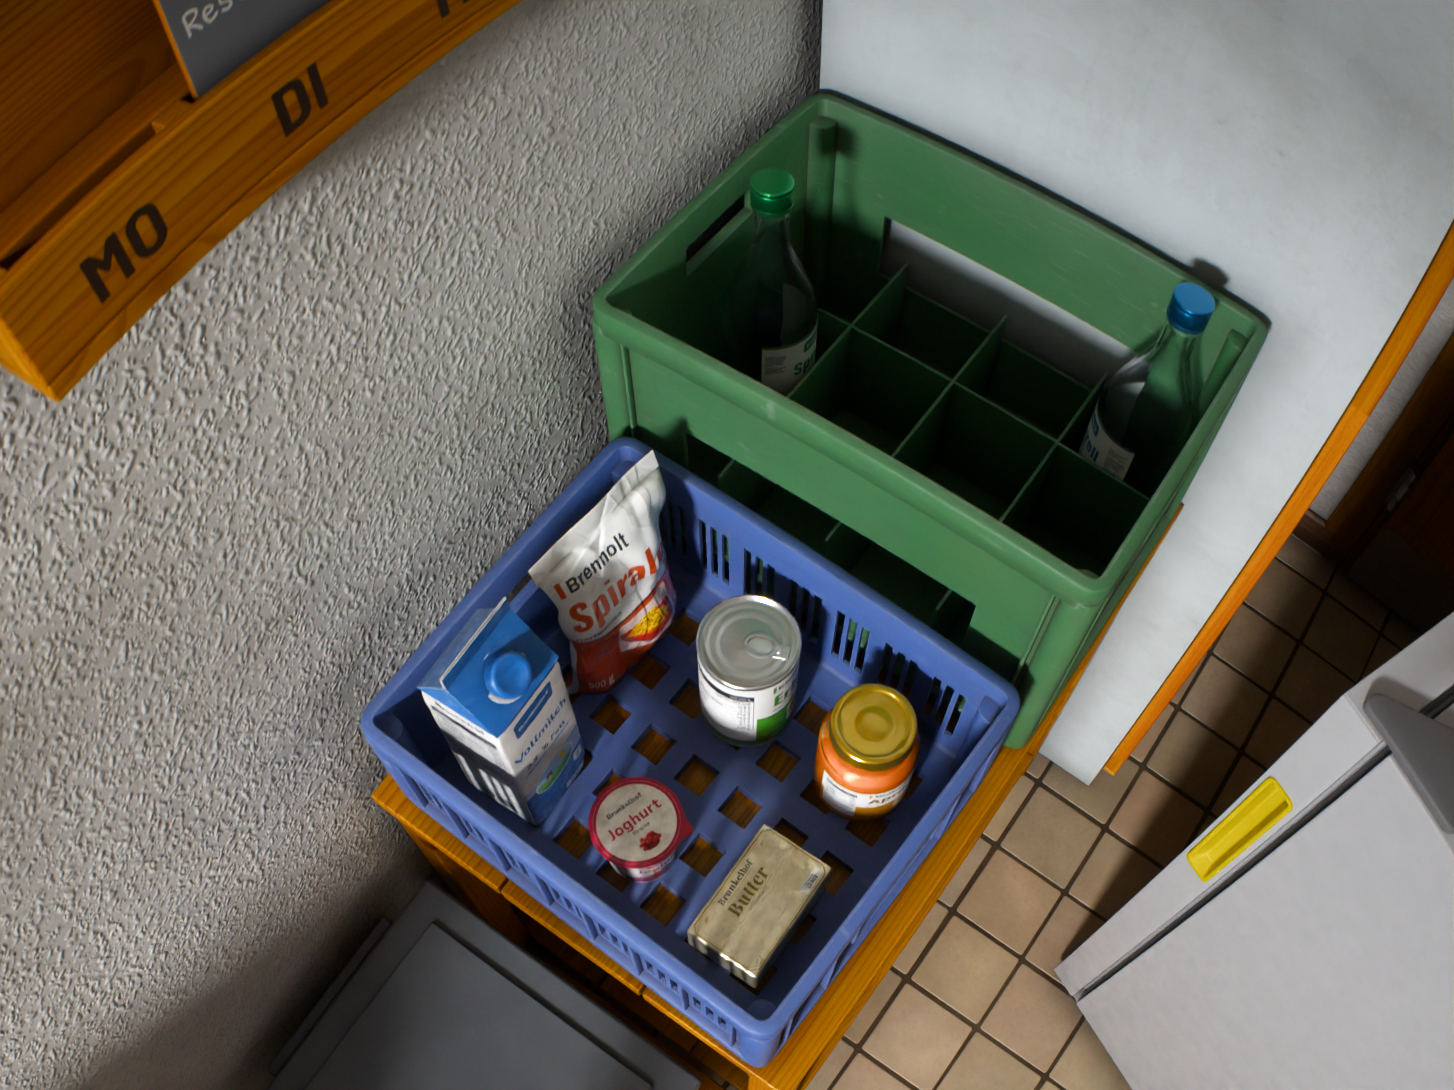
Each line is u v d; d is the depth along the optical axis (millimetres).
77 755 692
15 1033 790
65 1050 860
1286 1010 1042
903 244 1002
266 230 559
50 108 382
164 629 696
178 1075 1047
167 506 633
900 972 1588
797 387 958
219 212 456
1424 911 776
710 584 1036
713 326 988
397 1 443
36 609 591
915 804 981
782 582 945
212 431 627
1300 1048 1049
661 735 1021
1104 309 889
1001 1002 1569
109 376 536
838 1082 1556
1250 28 577
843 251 1027
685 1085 1111
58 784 691
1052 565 746
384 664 949
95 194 396
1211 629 1184
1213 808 1617
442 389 786
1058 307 950
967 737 918
